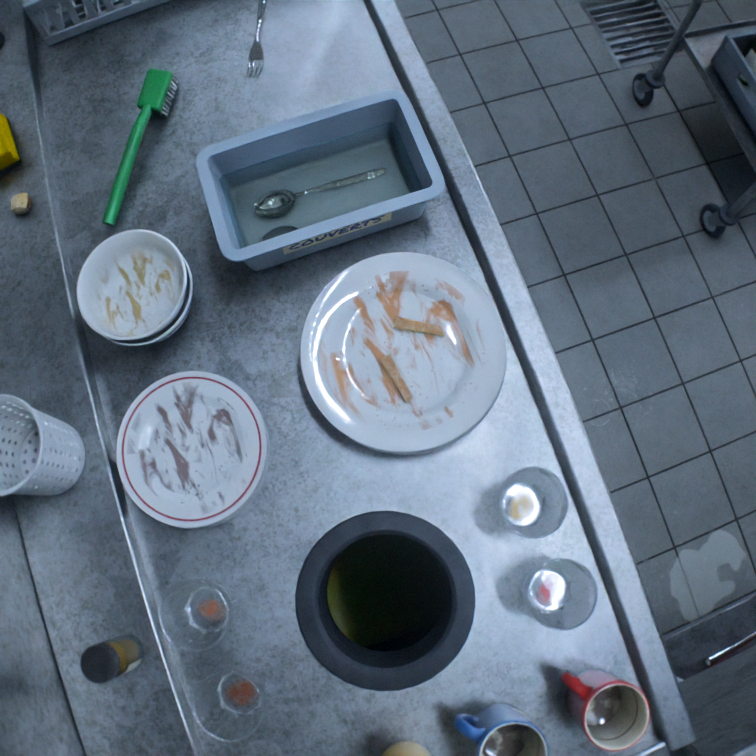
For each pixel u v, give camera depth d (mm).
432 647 800
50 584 790
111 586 790
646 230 1865
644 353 1785
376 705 784
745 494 1697
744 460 1717
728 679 1002
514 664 793
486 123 1943
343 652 800
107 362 882
